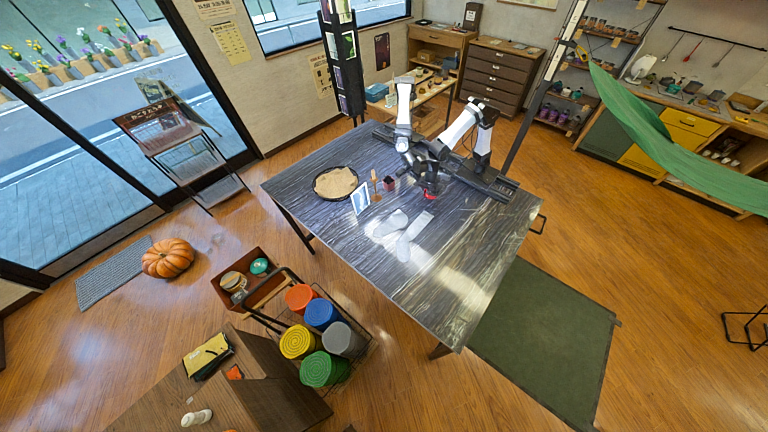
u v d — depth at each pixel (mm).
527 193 1183
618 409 1242
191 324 1512
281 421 777
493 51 2746
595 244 1951
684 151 1325
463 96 3397
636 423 1198
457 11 3053
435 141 895
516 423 1217
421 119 2453
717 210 2218
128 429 812
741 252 1901
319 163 1314
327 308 1040
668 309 1596
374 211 1097
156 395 886
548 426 1205
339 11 1227
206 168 1905
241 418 641
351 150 1392
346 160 1332
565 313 1586
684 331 1498
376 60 3159
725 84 1952
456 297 846
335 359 995
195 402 659
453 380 1348
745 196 1108
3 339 1382
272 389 917
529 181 2438
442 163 1262
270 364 1107
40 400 1198
